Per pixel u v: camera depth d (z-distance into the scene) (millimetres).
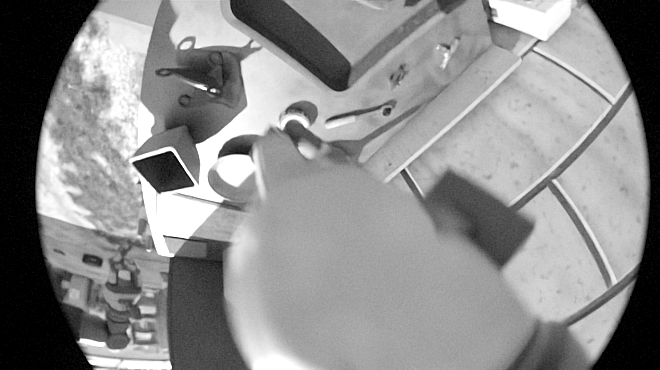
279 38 181
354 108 319
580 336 80
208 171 289
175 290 499
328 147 112
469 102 283
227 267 561
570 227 148
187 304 502
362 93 298
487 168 274
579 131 146
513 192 232
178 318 440
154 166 200
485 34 228
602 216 107
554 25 140
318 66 233
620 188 84
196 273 610
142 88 148
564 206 164
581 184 142
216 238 518
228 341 518
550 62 177
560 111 173
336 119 320
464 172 307
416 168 388
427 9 178
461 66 288
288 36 186
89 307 1353
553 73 176
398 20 198
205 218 421
